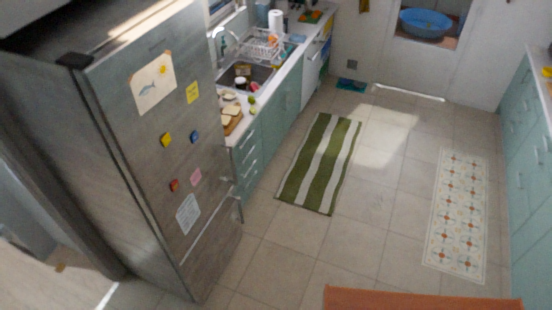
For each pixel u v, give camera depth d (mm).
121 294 2235
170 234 1512
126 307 2173
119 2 1164
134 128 1095
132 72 1012
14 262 2359
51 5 1002
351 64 3987
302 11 3384
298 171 3036
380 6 3394
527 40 3026
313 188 2901
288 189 2888
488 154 3218
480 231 2601
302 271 2379
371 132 3428
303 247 2512
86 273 2332
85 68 851
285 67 2616
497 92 3516
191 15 1200
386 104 3763
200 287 2027
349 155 3180
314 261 2433
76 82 899
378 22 3520
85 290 2242
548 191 2035
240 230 2443
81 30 1007
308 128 3451
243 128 2105
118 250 1986
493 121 3580
